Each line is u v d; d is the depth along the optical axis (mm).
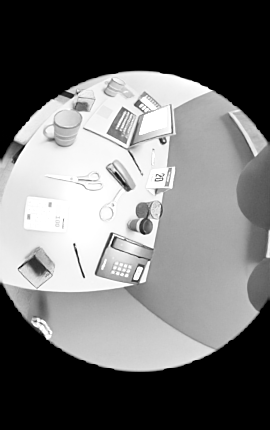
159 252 516
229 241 275
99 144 313
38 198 197
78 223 298
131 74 311
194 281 336
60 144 210
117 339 215
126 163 405
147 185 484
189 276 360
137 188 454
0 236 115
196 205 414
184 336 237
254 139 170
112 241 354
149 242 524
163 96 560
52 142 197
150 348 186
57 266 247
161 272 472
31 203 182
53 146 204
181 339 222
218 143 338
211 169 372
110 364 98
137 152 440
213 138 360
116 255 363
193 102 476
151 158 507
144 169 476
